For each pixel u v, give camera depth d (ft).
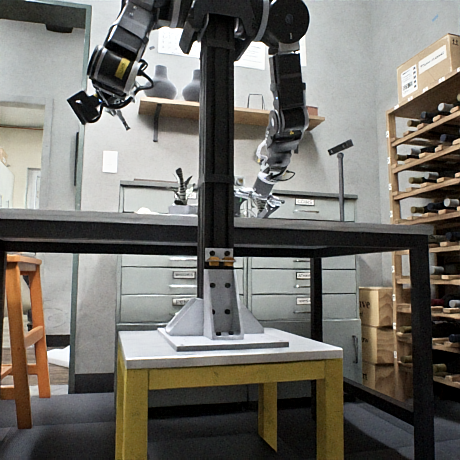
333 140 8.461
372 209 8.516
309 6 8.665
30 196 22.708
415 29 7.621
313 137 8.356
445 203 5.468
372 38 8.968
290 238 3.493
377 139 8.722
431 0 7.219
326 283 6.466
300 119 3.257
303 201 6.505
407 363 6.284
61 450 4.555
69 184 11.865
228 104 2.823
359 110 8.689
